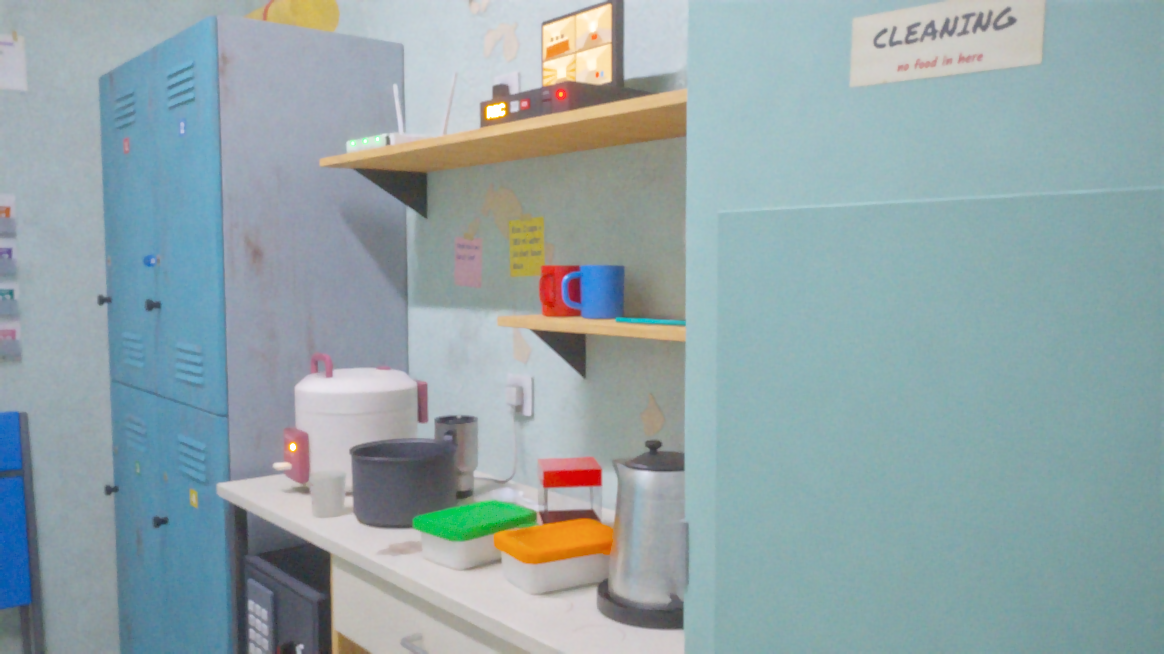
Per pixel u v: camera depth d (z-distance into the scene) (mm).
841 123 874
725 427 993
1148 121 681
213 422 2159
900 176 831
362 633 1606
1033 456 751
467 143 1744
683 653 1165
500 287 2098
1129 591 702
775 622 955
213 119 2079
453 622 1385
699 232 1013
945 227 798
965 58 781
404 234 2386
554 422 1975
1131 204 689
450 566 1489
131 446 2665
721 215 983
